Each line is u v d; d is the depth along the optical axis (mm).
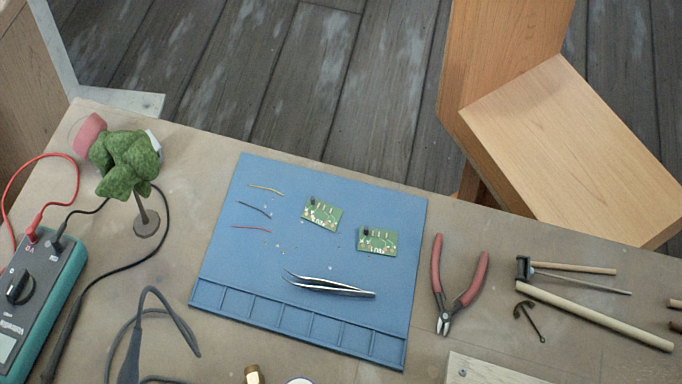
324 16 2177
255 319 703
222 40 2130
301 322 700
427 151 1857
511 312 701
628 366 665
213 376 673
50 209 792
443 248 746
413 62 2049
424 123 1912
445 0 2201
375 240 750
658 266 726
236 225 769
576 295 710
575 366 667
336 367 674
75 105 883
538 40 1296
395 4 2200
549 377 662
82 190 806
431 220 767
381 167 1832
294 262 740
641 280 717
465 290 709
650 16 2137
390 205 778
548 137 1253
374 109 1949
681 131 1868
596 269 720
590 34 2093
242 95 1995
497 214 769
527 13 1214
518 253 740
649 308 699
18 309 683
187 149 836
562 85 1324
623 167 1209
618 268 726
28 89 1005
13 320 677
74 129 860
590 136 1251
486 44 1203
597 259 733
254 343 691
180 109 1972
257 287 724
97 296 726
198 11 2210
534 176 1204
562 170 1210
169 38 2142
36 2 1509
